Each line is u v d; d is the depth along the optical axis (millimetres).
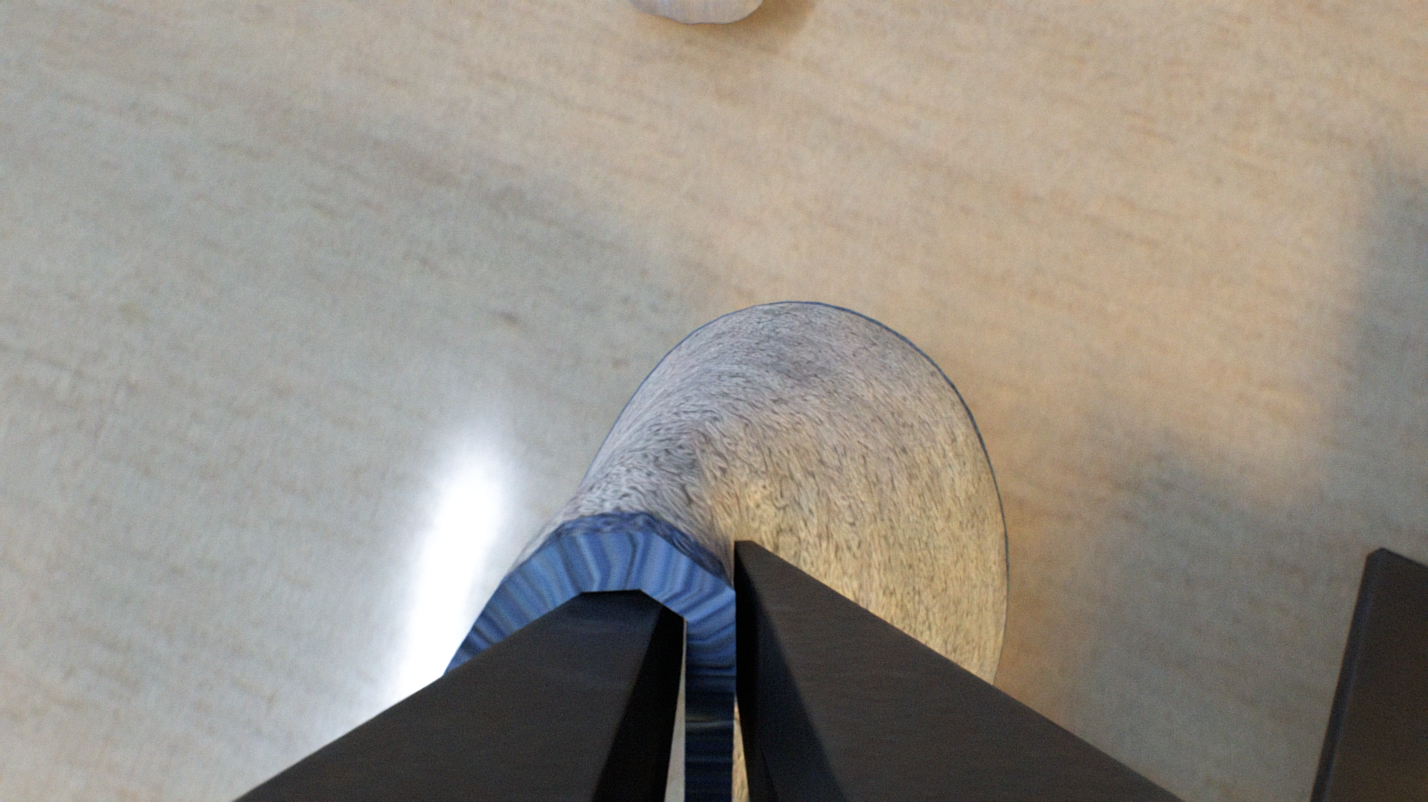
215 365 323
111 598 313
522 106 333
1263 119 322
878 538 159
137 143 336
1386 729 248
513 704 80
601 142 330
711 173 327
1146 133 323
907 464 184
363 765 71
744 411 140
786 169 326
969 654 211
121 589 314
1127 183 320
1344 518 302
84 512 318
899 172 324
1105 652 299
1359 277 313
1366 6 326
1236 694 295
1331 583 299
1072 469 307
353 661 307
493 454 315
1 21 345
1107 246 318
